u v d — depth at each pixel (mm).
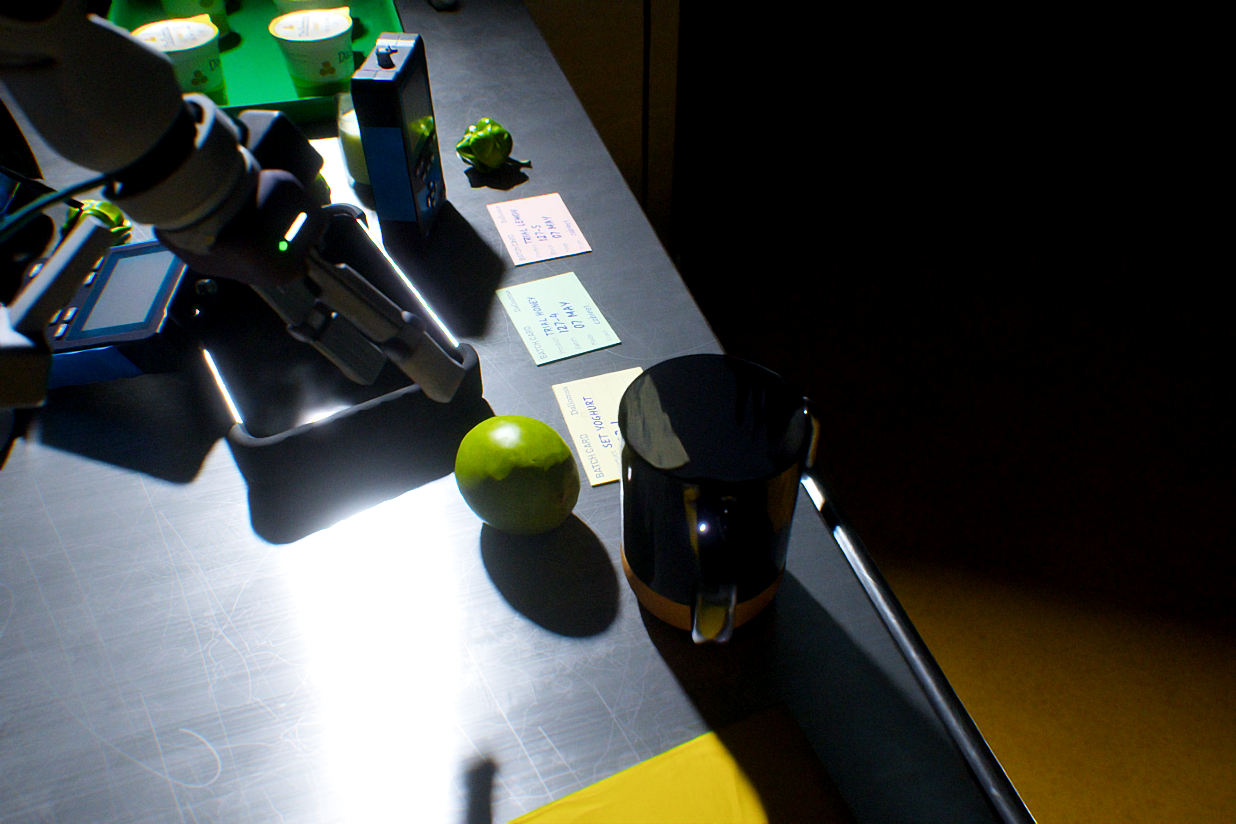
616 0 1528
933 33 3378
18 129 692
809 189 2572
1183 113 2887
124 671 445
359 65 955
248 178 319
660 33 1589
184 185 299
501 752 413
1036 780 1338
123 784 405
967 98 2983
